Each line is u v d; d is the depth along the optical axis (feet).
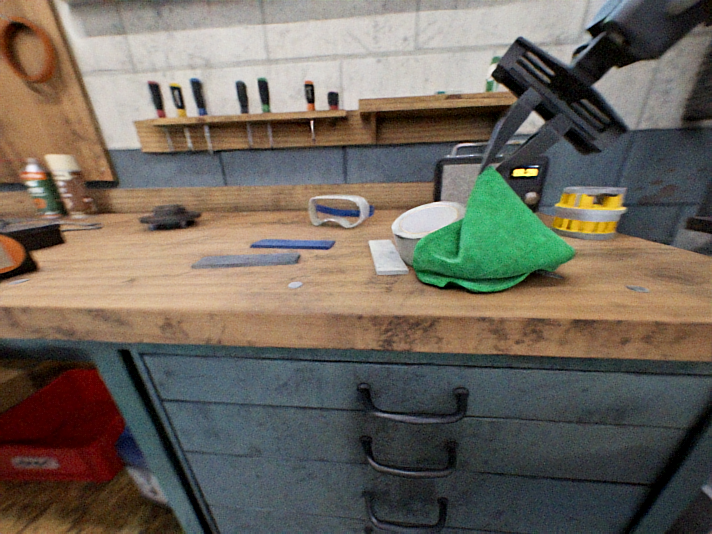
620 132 0.834
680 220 2.687
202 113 2.482
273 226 2.066
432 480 1.284
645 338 0.709
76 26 2.484
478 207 0.920
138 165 2.942
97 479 2.382
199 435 1.303
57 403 2.974
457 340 0.763
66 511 2.227
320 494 1.413
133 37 2.479
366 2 2.239
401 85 2.445
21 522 2.163
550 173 2.621
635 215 2.708
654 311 0.727
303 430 1.222
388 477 1.305
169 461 1.359
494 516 1.356
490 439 1.140
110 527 2.117
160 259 1.310
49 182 2.767
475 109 2.233
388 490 1.347
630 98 2.338
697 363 0.873
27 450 2.271
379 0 2.226
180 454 1.380
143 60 2.545
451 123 2.467
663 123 2.386
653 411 1.006
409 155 2.667
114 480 2.446
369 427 1.176
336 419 1.174
